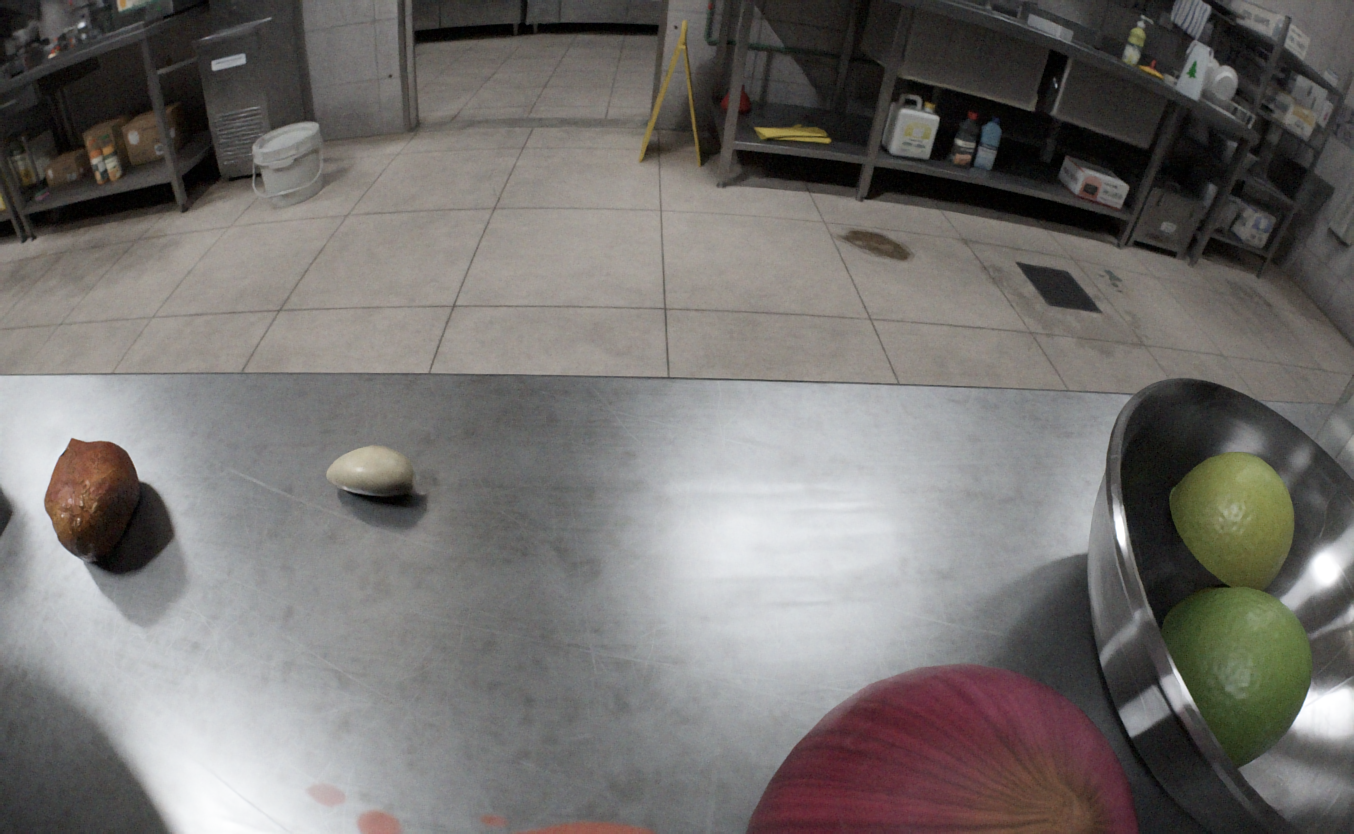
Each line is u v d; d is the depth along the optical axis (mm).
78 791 65
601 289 1749
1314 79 2185
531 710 117
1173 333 2153
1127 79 2017
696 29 2434
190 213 1908
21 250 1616
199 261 1658
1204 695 96
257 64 1787
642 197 2204
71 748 71
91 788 68
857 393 203
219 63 1719
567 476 163
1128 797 68
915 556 159
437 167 2273
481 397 179
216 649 105
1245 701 88
